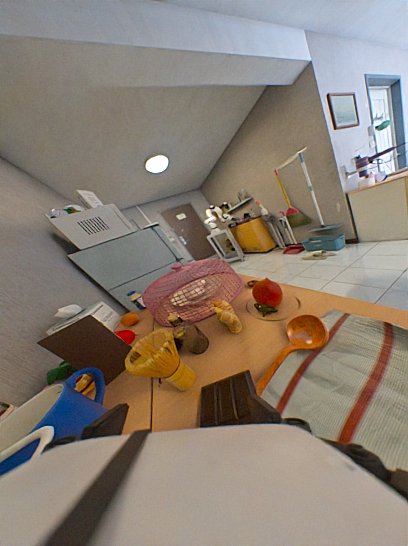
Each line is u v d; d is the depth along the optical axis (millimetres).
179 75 797
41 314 424
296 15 879
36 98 784
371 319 166
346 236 1606
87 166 1383
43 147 1050
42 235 727
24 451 114
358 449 50
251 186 2146
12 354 307
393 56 1456
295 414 120
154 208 2951
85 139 1116
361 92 1308
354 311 191
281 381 146
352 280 1042
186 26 691
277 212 2097
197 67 793
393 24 1196
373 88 1507
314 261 1547
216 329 264
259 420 78
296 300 256
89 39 563
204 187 3108
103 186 1793
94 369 208
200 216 3367
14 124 856
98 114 981
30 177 1196
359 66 1254
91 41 566
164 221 3048
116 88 880
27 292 437
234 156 2031
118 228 819
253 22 824
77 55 585
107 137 1172
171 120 1253
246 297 330
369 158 1195
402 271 941
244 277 448
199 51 729
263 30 854
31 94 762
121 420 81
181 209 3175
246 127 1657
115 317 494
